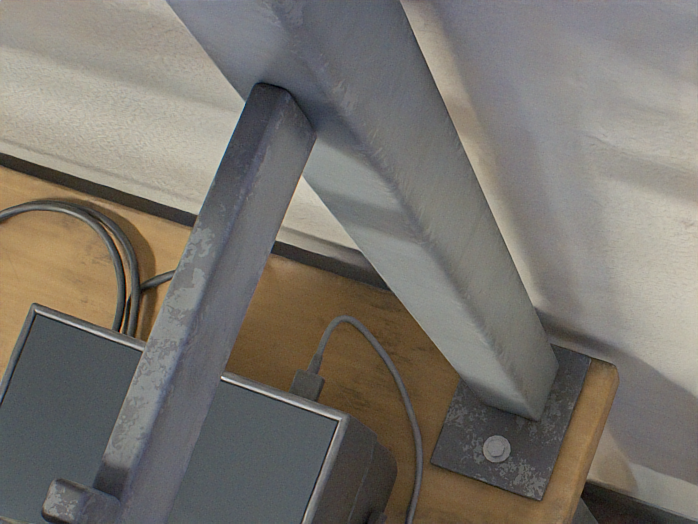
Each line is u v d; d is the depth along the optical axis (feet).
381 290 2.559
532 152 1.603
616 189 1.632
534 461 2.455
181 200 2.576
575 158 1.572
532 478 2.449
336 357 2.534
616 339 2.462
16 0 1.669
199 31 0.985
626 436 3.599
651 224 1.721
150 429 1.000
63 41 1.785
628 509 5.361
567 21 1.210
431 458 2.469
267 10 0.897
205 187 2.390
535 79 1.374
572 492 2.456
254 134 1.043
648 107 1.346
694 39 1.159
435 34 1.343
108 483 0.992
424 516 2.460
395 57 1.133
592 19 1.188
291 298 2.565
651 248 1.825
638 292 2.078
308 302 2.561
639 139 1.442
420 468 2.466
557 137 1.523
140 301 2.585
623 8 1.146
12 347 2.584
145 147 2.243
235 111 1.850
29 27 1.771
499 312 1.852
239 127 1.045
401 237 1.419
